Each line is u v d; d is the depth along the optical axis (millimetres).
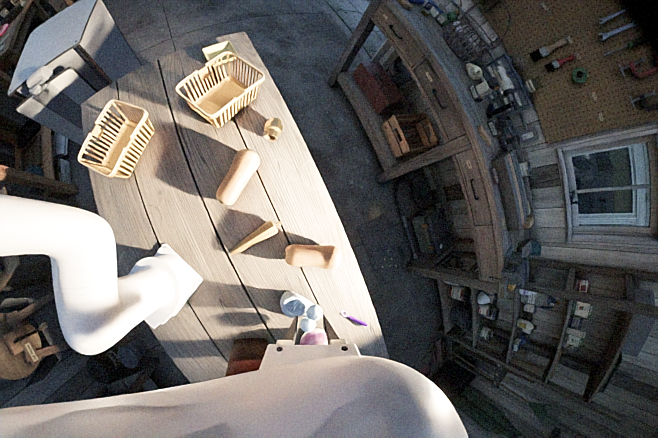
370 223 1425
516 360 1036
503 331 1195
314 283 461
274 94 399
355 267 486
